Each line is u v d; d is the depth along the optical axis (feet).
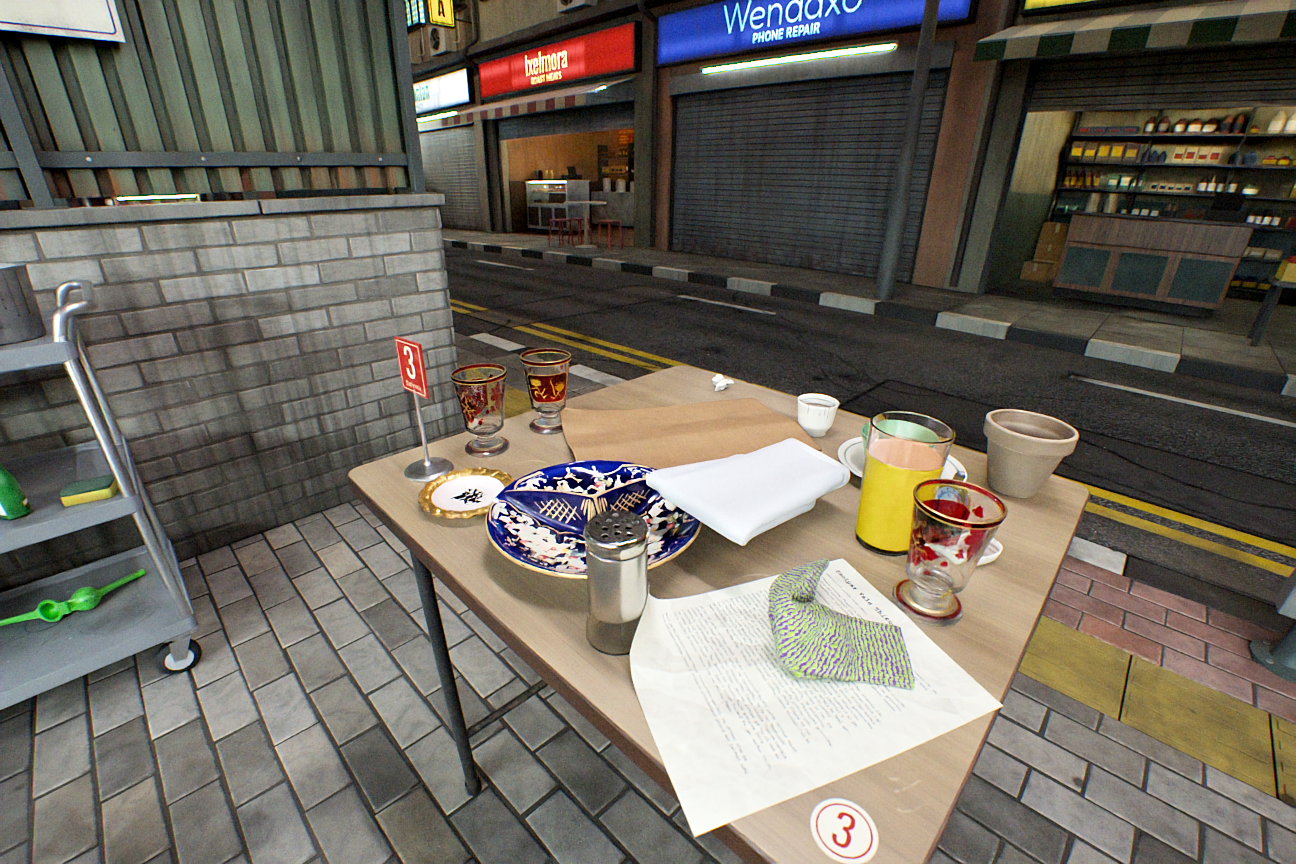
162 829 3.278
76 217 4.298
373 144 6.117
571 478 2.320
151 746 3.804
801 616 1.512
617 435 2.894
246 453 5.905
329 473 6.659
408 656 4.695
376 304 6.421
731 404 3.355
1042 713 4.175
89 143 4.519
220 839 3.248
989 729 1.355
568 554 1.927
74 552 5.041
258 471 6.056
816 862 1.075
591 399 3.445
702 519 1.825
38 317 3.582
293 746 3.863
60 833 3.212
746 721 1.384
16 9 3.818
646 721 1.386
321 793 3.558
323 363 6.200
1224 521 6.678
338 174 5.983
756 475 2.062
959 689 1.464
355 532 6.357
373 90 5.983
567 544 2.000
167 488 5.450
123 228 4.586
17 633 4.081
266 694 4.268
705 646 1.619
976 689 1.463
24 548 4.748
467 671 4.568
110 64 4.446
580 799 3.597
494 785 3.676
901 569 1.951
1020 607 1.763
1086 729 4.028
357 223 5.977
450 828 3.392
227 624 4.946
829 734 1.346
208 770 3.655
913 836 1.118
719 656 1.584
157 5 4.481
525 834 3.374
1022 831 3.362
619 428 3.010
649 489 2.205
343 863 3.171
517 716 4.183
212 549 5.943
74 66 4.257
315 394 6.257
